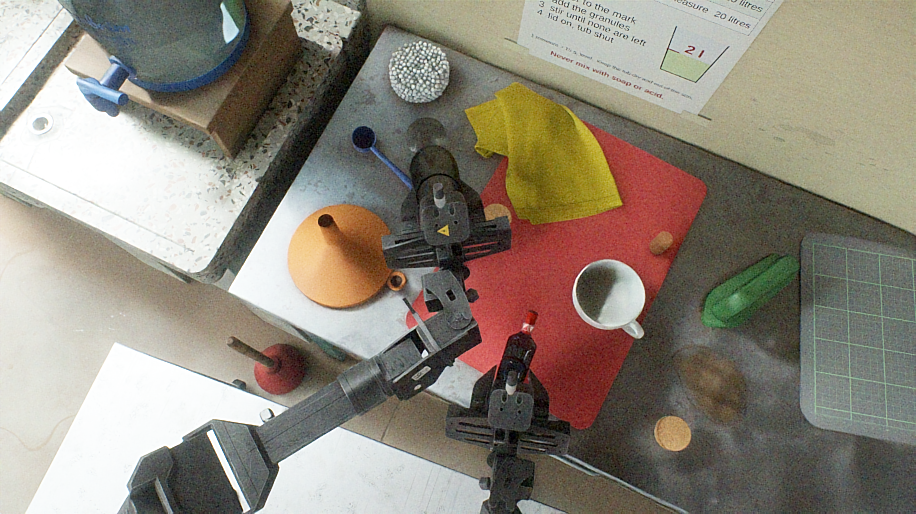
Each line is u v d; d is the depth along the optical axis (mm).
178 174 1006
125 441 990
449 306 660
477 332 663
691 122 982
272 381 1597
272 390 1629
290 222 979
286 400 1655
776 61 803
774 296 946
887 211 964
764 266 922
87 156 1015
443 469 979
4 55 1048
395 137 1027
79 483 970
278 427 635
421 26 1071
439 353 643
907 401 895
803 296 943
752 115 909
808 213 988
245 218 988
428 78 1015
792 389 903
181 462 613
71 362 1683
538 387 800
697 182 999
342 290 913
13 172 981
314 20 1072
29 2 1396
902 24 682
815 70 788
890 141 837
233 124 965
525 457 1614
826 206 992
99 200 991
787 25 748
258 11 961
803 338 923
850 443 880
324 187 998
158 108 912
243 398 1012
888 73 745
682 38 832
